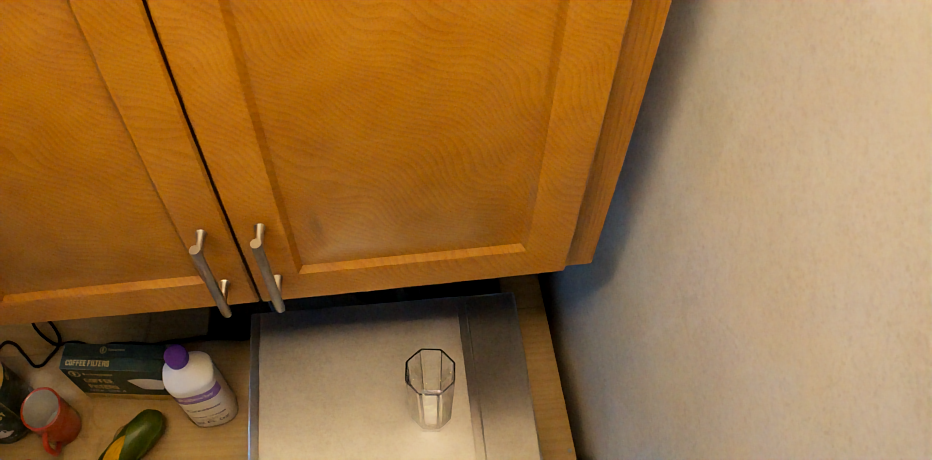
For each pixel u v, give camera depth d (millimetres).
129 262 717
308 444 999
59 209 630
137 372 1166
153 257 718
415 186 681
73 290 755
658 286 826
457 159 656
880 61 393
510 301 1137
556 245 798
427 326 1109
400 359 1077
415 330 1105
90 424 1239
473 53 552
